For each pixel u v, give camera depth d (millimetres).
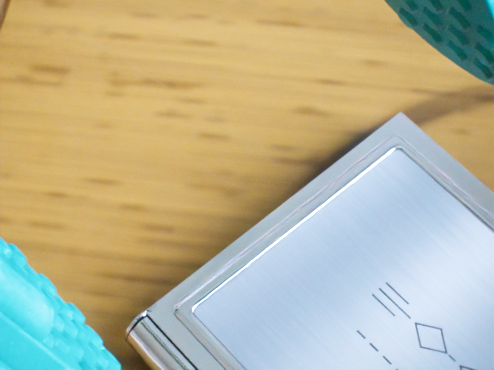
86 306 199
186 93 221
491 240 192
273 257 192
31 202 210
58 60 226
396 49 224
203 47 226
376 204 197
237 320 187
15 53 227
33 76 224
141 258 203
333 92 219
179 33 228
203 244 204
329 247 193
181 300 189
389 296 188
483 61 121
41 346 101
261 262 192
